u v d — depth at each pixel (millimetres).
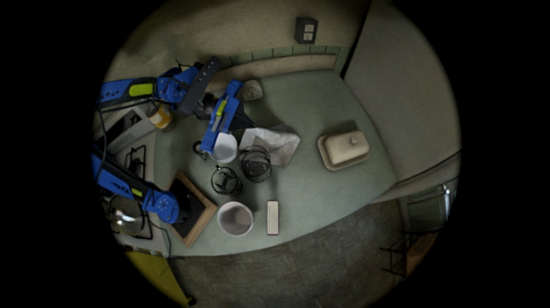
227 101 306
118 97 90
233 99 312
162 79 168
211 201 381
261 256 1030
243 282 889
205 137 285
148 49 255
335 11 346
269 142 388
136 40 186
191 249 315
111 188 96
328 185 415
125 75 261
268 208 321
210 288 804
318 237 1106
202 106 272
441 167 216
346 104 545
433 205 629
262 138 375
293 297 810
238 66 503
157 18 175
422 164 302
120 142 440
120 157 468
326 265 973
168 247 302
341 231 1117
